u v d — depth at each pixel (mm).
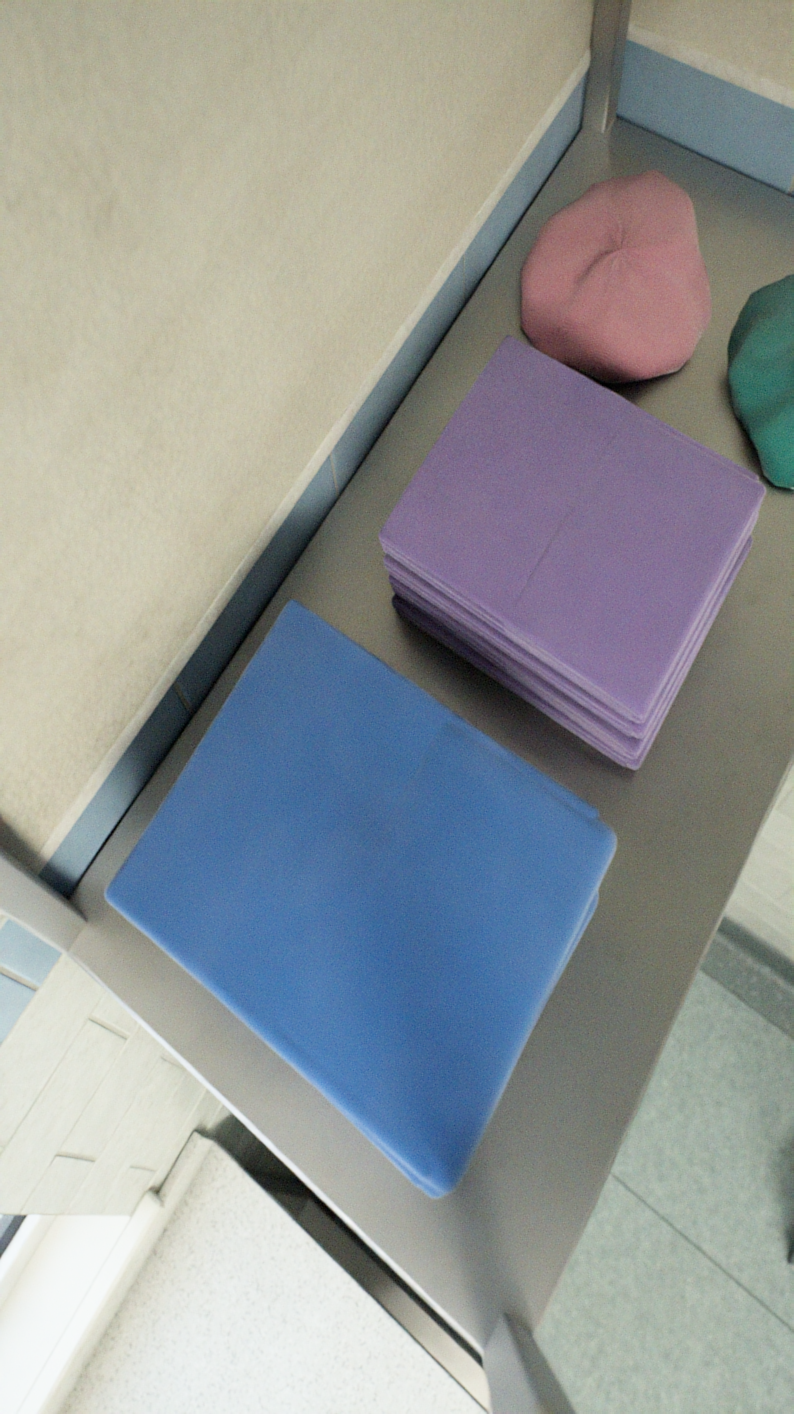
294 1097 598
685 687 676
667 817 643
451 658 699
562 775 659
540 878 512
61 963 698
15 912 567
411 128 634
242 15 461
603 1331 1887
